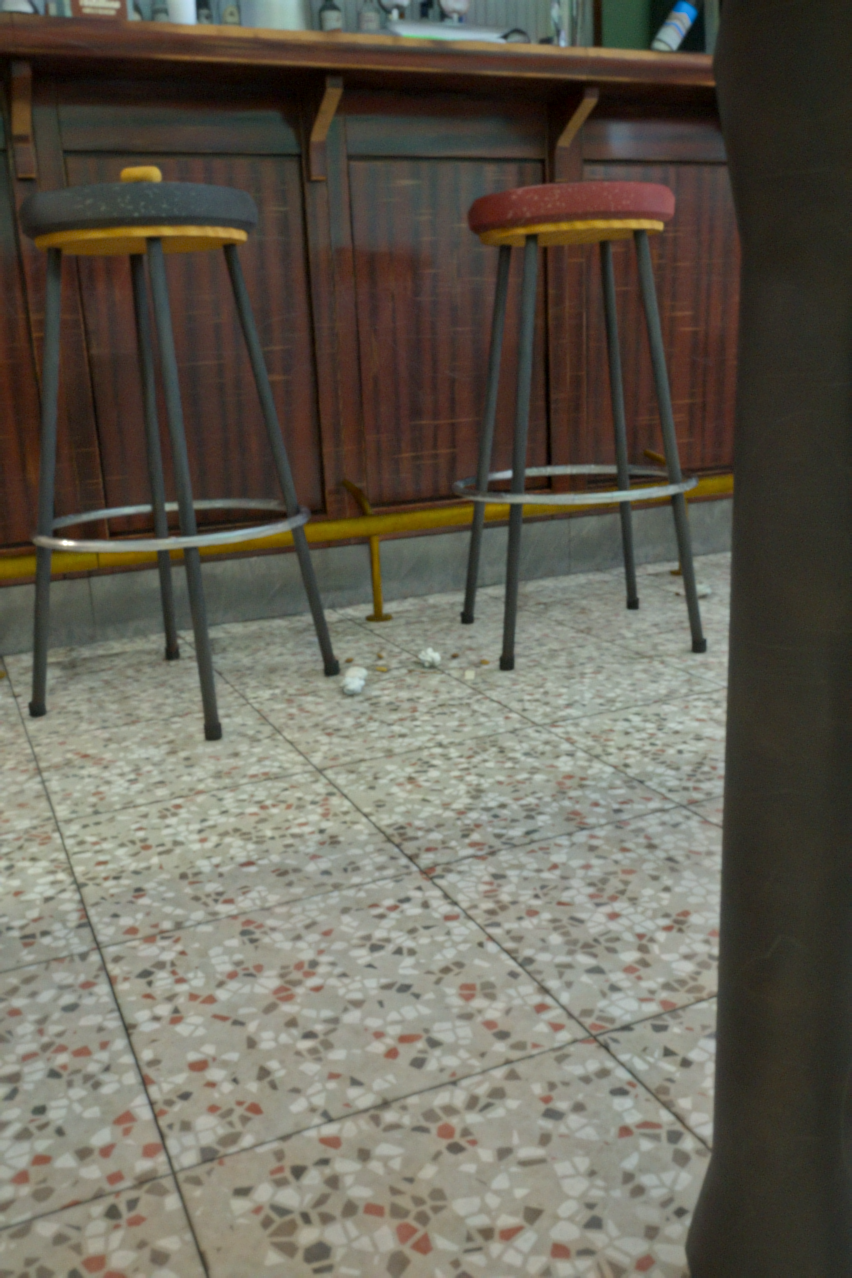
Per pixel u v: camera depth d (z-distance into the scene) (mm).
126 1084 851
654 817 1271
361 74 2057
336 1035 898
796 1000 354
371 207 2227
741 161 308
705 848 1188
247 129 2094
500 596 2406
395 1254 679
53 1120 815
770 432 318
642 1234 684
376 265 2256
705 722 1570
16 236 1994
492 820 1285
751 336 320
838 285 300
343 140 2167
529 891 1116
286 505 1799
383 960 1004
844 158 289
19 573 1948
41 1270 680
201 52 1850
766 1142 371
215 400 2186
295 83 2100
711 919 1045
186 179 2077
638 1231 686
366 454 2335
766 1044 363
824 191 294
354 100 2161
